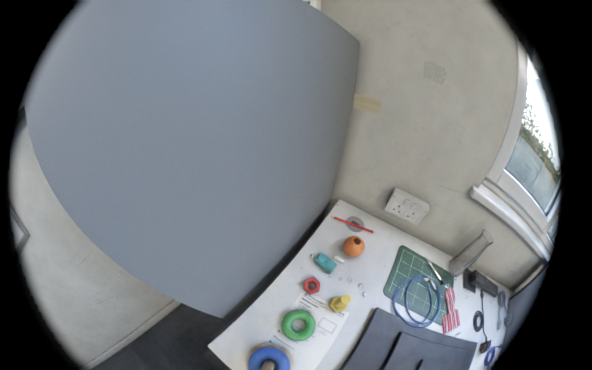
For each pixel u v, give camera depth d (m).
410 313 0.291
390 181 0.504
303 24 0.158
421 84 0.292
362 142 0.508
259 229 0.304
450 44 0.163
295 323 0.318
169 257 0.153
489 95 0.148
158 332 0.603
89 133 0.054
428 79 0.270
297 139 0.280
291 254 0.589
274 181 0.277
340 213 0.613
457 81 0.210
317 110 0.293
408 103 0.347
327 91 0.293
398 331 0.248
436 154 0.354
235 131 0.168
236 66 0.130
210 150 0.153
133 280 0.499
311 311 0.343
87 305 0.229
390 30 0.255
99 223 0.076
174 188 0.135
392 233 0.528
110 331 0.316
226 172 0.183
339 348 0.257
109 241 0.087
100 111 0.056
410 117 0.363
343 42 0.257
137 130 0.087
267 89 0.176
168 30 0.065
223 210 0.204
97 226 0.075
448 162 0.333
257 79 0.157
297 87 0.217
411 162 0.423
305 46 0.185
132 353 0.368
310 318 0.312
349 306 0.346
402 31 0.236
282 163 0.273
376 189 0.557
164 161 0.117
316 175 0.435
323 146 0.391
